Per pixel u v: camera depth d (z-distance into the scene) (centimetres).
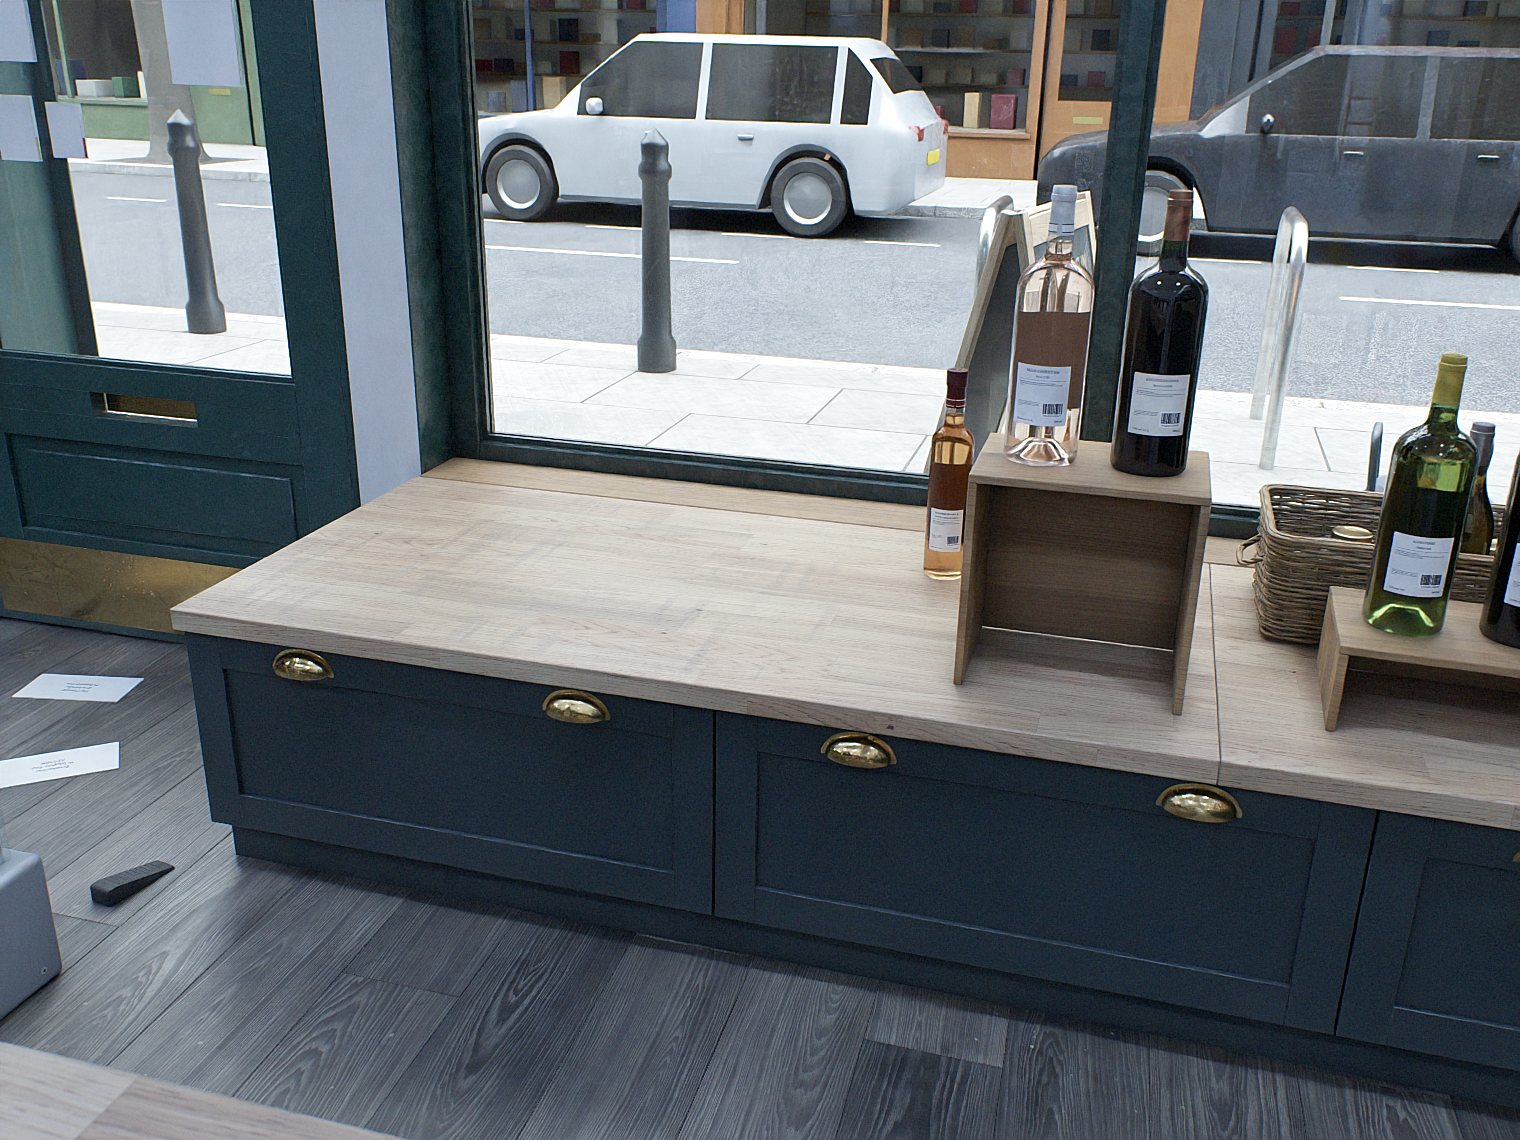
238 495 287.4
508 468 275.9
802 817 188.7
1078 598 197.1
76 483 298.3
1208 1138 171.7
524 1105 174.6
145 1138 54.7
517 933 208.3
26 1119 55.6
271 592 211.0
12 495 303.9
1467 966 168.9
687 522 246.3
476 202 265.9
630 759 193.5
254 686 208.3
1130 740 170.4
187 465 289.3
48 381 290.5
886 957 197.7
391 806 208.8
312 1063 181.1
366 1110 173.3
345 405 271.6
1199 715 177.3
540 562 225.6
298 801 213.7
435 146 261.6
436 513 248.3
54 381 290.0
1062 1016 192.7
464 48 255.4
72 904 213.5
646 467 272.0
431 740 202.3
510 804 202.2
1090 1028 190.5
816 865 190.8
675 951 204.8
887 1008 193.5
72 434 293.5
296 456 279.4
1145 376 170.0
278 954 202.6
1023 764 175.7
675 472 270.6
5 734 265.1
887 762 179.7
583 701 190.0
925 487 257.3
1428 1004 172.1
